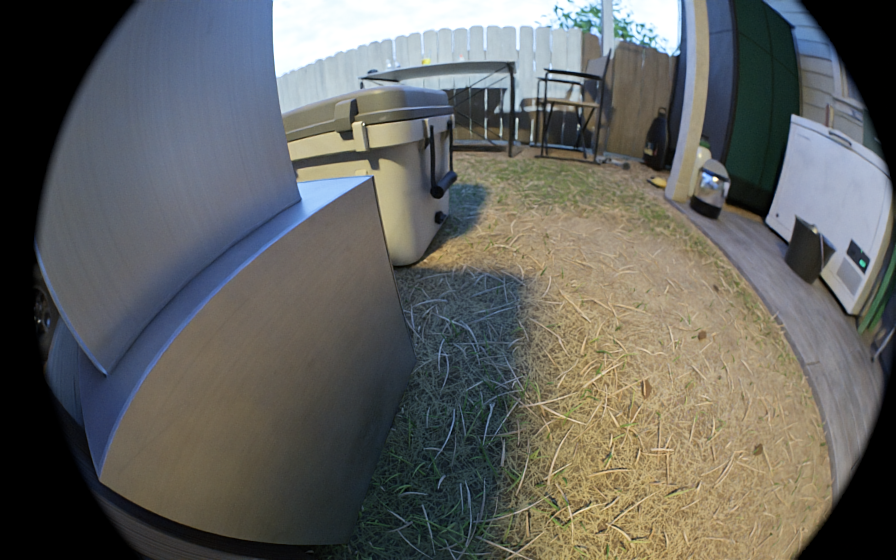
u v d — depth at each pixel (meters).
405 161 0.468
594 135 1.972
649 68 1.456
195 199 0.093
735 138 0.904
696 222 0.881
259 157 0.133
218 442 0.077
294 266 0.146
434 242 0.724
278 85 2.066
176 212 0.081
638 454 0.248
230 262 0.110
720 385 0.305
